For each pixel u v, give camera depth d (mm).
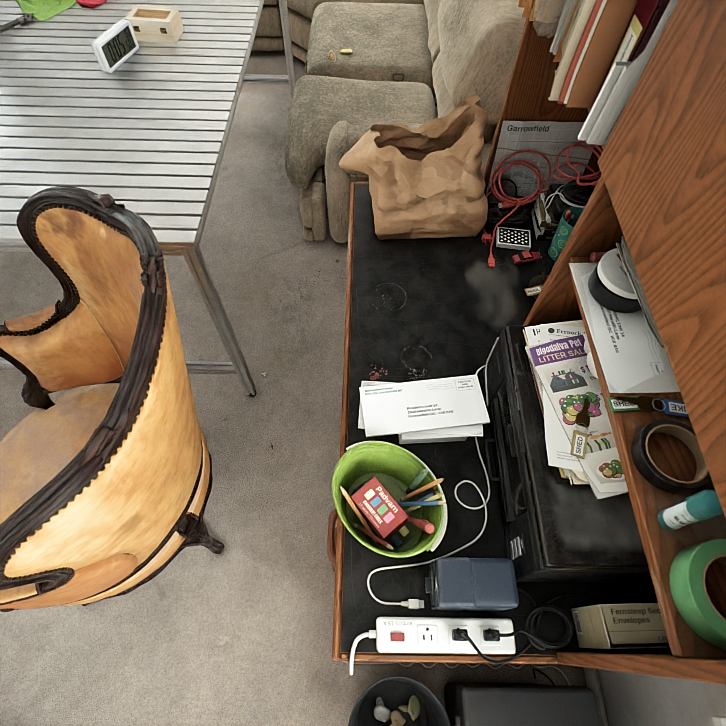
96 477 645
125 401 659
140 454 740
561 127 1190
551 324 880
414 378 1066
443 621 799
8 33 1601
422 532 891
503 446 933
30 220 957
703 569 517
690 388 459
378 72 2298
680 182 478
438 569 777
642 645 788
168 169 1263
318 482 1702
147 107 1401
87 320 1156
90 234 929
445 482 948
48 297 2103
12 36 1600
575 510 738
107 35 1439
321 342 2002
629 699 1202
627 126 577
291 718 1359
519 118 1182
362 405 927
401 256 1249
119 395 656
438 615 830
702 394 443
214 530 1615
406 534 884
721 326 420
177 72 1501
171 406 817
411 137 1219
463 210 1201
